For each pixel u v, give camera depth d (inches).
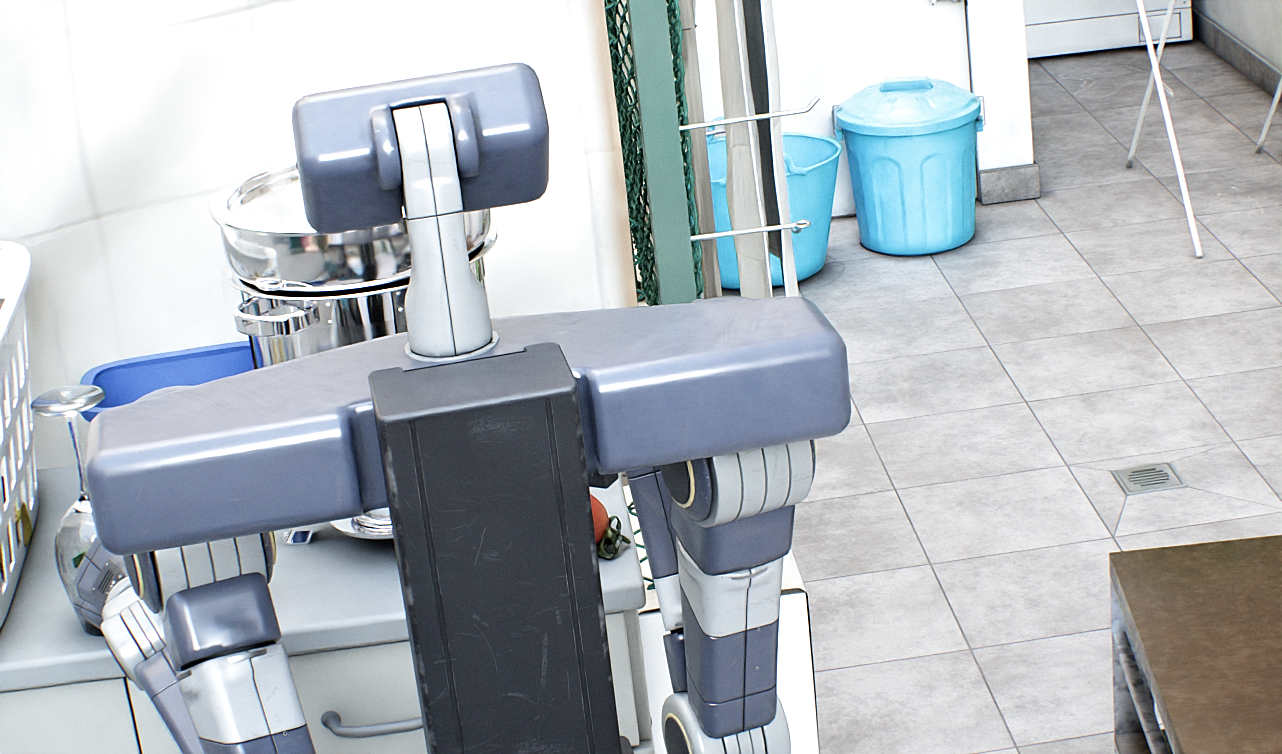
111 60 104.26
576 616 67.22
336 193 69.90
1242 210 238.36
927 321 219.03
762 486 75.17
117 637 77.87
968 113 230.90
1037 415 197.00
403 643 91.79
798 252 229.46
